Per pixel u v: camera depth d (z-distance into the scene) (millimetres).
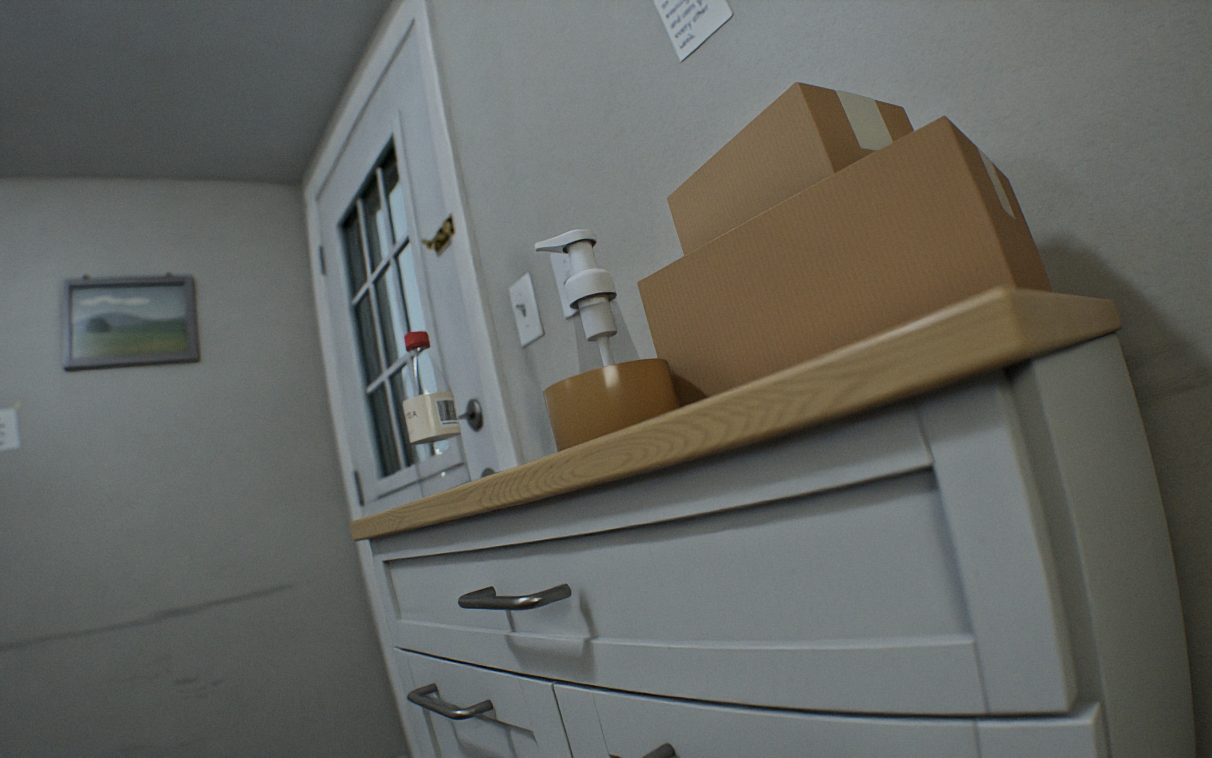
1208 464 392
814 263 392
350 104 1746
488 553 519
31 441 1461
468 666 558
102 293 1703
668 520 355
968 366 204
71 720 1294
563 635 443
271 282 2096
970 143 358
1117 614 222
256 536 1821
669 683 351
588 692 413
